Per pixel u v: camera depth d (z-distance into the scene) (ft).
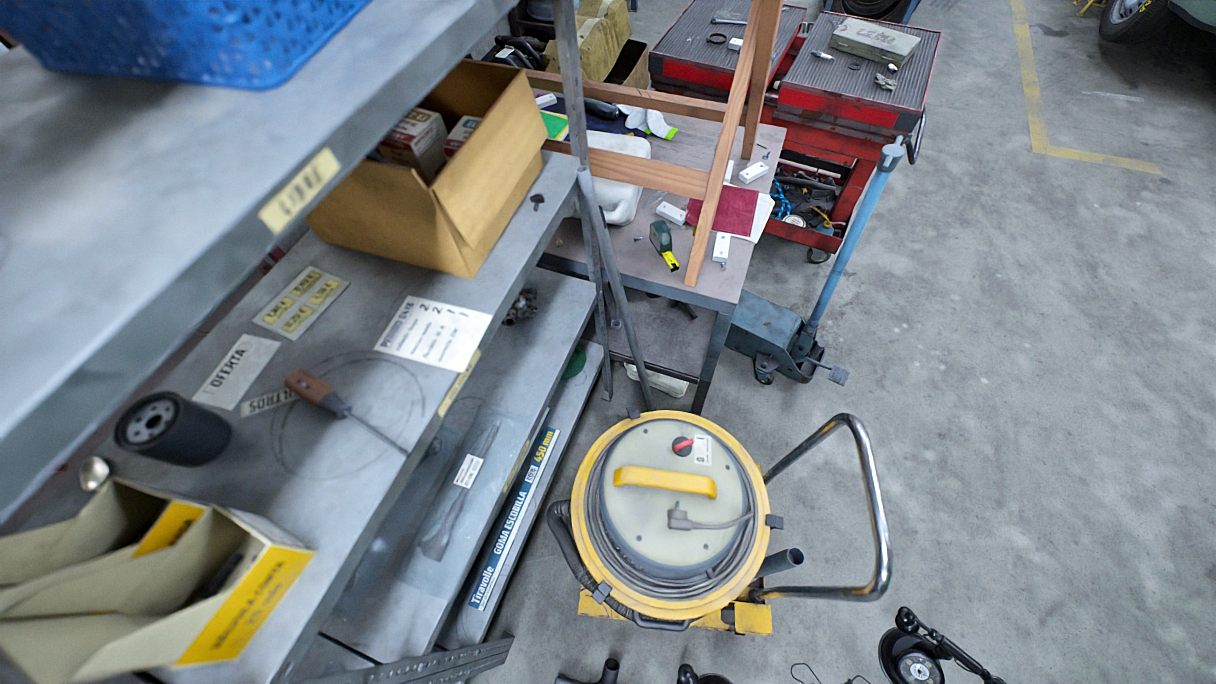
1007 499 5.093
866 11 10.094
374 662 2.605
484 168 2.141
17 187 1.081
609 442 3.481
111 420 4.354
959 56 9.777
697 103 3.909
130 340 0.886
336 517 1.769
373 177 1.904
